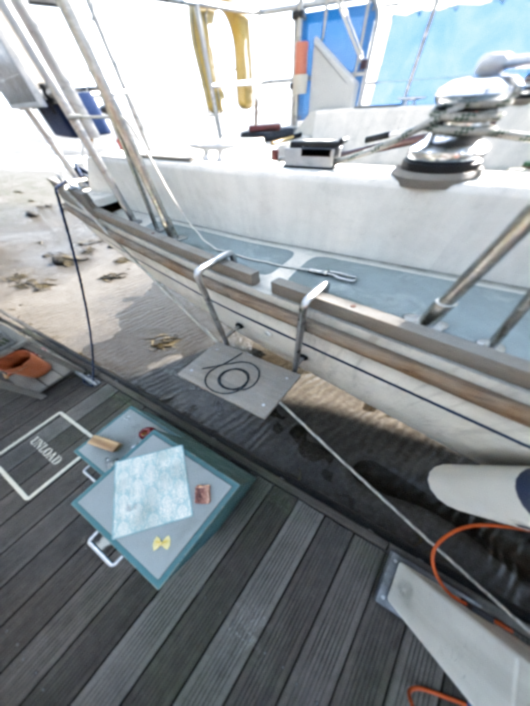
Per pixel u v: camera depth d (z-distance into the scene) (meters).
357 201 0.485
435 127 0.361
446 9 1.179
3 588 1.016
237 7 1.230
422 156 0.387
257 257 0.636
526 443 0.426
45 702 0.816
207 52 1.267
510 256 0.436
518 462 0.503
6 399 1.674
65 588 1.005
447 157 0.372
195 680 0.830
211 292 0.726
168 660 0.862
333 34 1.341
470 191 0.391
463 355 0.358
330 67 1.409
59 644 0.903
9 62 0.547
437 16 1.204
